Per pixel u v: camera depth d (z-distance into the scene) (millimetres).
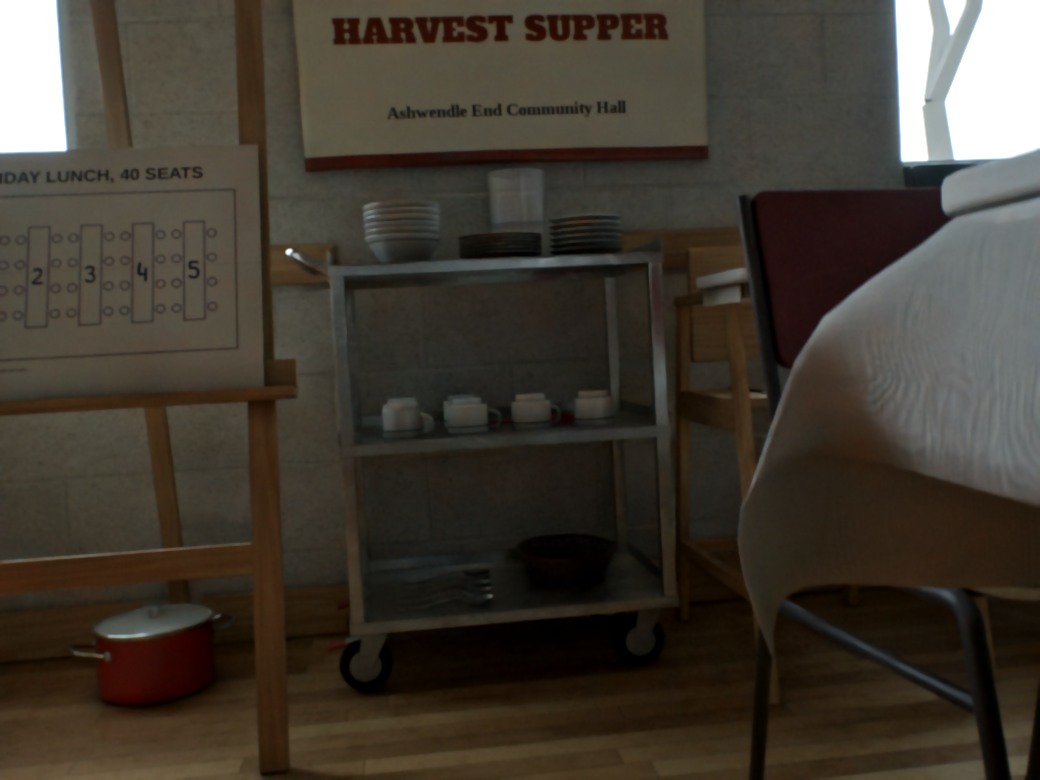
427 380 2270
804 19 2353
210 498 2217
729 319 1769
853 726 1580
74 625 2175
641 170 2316
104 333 1573
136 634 1845
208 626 1936
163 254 1616
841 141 2376
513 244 1876
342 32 2187
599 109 2262
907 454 678
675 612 2242
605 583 1998
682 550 2156
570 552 2166
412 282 2205
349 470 1792
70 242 1605
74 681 2011
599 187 2305
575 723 1653
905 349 670
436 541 2285
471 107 2228
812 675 1821
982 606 1753
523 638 2142
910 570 748
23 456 2164
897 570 751
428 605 1871
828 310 1222
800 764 1453
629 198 2315
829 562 763
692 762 1479
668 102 2282
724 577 1881
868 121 2383
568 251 1910
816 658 1913
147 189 1641
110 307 1585
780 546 740
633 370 2330
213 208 1645
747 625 2150
